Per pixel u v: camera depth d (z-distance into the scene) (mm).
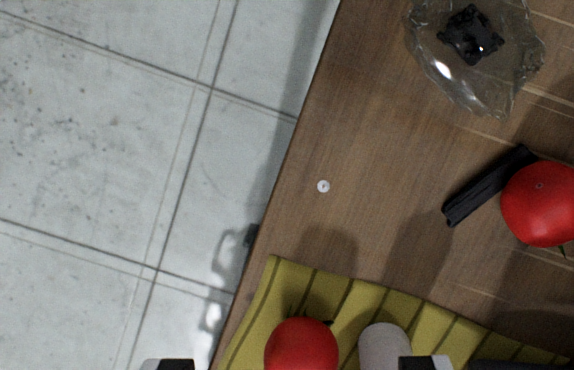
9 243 1385
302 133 411
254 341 470
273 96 1240
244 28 1195
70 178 1323
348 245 439
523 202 373
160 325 1446
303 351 402
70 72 1241
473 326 456
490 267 440
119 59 1228
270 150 1281
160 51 1218
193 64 1224
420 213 428
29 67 1242
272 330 465
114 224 1357
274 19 1187
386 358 409
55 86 1253
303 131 411
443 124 405
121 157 1301
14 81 1253
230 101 1248
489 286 446
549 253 434
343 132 410
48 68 1241
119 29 1207
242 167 1297
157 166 1305
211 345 1459
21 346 1482
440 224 430
